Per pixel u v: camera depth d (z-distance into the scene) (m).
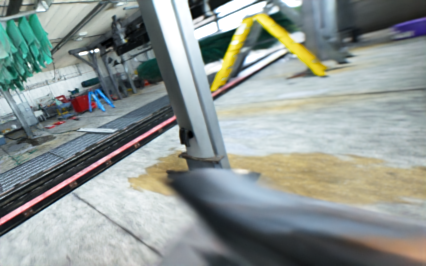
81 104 5.588
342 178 0.791
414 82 1.337
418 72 1.458
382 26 3.399
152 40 0.852
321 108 1.406
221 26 5.133
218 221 0.100
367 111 1.186
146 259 0.727
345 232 0.051
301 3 2.135
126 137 2.237
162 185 1.133
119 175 1.414
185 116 0.916
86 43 5.375
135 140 1.825
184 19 0.780
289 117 1.430
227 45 3.826
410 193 0.651
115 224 0.953
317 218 0.077
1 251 1.031
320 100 1.535
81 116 5.203
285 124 1.352
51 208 1.281
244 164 1.077
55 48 4.231
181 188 0.126
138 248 0.783
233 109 1.972
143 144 1.808
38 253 0.932
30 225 1.173
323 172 0.850
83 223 1.036
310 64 2.044
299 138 1.144
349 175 0.794
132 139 2.037
